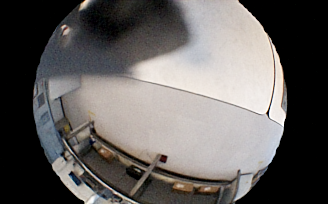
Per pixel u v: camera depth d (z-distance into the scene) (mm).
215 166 1218
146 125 1399
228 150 1069
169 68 146
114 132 1748
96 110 1770
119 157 1653
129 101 1376
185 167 1421
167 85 155
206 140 1148
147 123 1381
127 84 1303
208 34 109
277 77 66
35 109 993
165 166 1569
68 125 3039
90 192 884
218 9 83
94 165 1603
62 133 2821
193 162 1331
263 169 714
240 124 926
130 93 1328
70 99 2302
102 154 1588
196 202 1076
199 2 89
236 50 101
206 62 124
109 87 1442
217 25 98
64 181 532
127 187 1372
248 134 902
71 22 87
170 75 149
